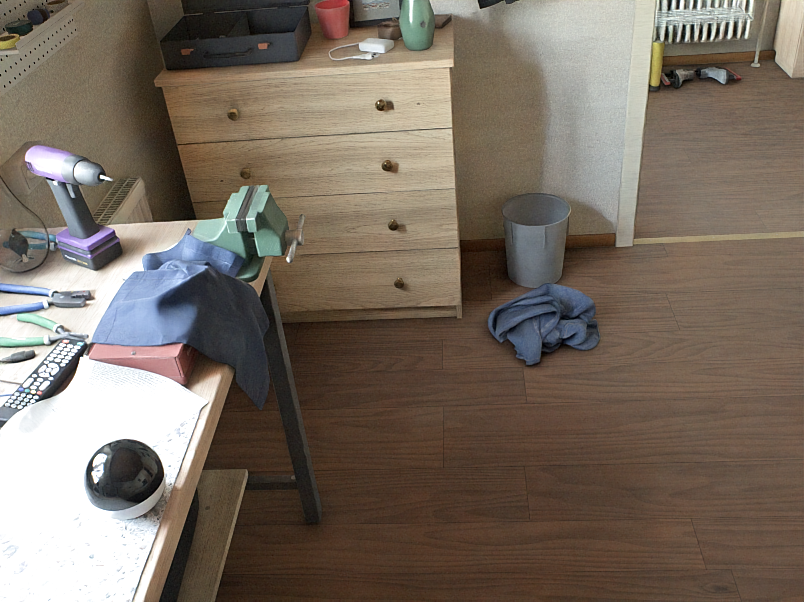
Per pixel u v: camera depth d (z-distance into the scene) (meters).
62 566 0.940
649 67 2.615
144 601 0.896
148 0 2.582
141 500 0.954
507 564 1.914
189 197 2.917
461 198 2.951
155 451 0.992
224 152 2.391
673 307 2.683
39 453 1.100
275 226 1.400
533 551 1.938
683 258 2.918
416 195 2.444
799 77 4.231
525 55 2.626
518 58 2.633
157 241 1.568
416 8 2.184
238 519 2.098
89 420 1.148
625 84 2.666
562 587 1.849
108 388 1.200
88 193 2.133
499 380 2.458
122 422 1.139
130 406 1.166
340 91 2.261
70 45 2.062
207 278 1.289
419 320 2.746
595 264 2.935
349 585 1.903
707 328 2.577
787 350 2.456
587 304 2.592
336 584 1.909
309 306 2.714
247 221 1.353
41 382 1.199
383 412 2.386
